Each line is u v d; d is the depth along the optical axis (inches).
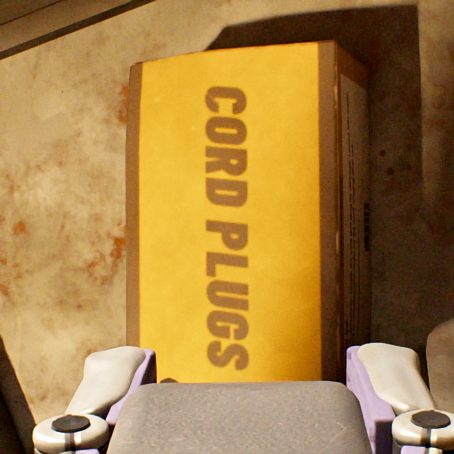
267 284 12.37
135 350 7.83
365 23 14.06
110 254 15.28
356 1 14.11
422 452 6.10
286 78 12.35
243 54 12.55
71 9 14.27
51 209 15.63
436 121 13.71
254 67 12.49
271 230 12.37
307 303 12.20
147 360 7.77
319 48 12.22
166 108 12.88
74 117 15.54
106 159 15.34
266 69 12.44
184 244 12.75
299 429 3.51
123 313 15.19
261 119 12.45
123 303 15.19
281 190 12.34
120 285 15.21
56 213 15.60
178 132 12.81
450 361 8.34
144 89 13.00
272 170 12.39
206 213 12.66
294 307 12.25
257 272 12.42
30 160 15.78
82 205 15.46
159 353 12.83
